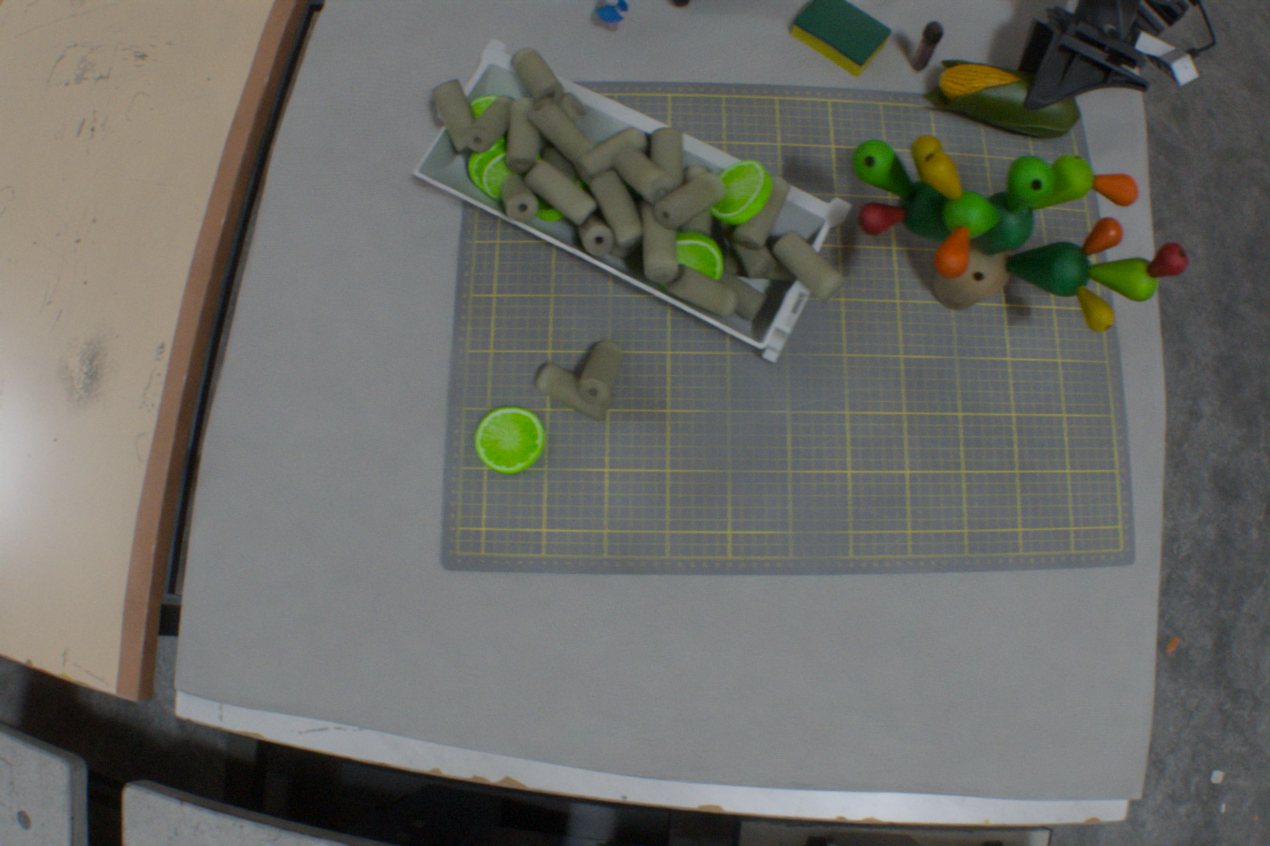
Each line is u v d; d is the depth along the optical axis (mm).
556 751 750
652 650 769
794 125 871
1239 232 1706
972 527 789
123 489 814
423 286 836
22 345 846
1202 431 1612
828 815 740
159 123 900
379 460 802
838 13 877
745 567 782
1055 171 660
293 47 1522
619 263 817
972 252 750
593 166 770
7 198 885
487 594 778
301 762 1478
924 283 837
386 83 883
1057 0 917
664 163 769
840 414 810
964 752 750
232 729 750
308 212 848
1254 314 1666
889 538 787
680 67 887
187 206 878
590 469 799
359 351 823
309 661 763
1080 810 737
